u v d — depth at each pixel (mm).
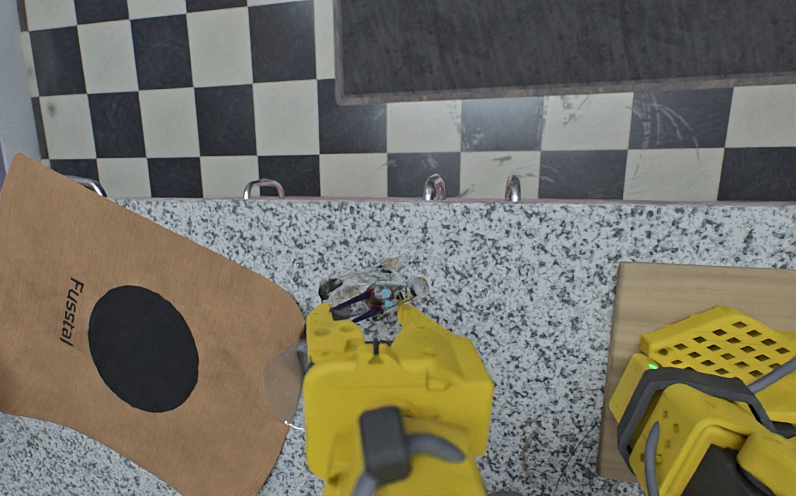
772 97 936
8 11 1359
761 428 149
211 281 322
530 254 260
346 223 286
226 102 1265
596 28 987
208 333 332
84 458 397
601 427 265
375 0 1097
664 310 238
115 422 376
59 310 367
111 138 1392
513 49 1039
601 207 245
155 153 1361
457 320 280
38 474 418
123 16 1294
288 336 302
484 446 131
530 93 1052
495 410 286
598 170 1051
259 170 1281
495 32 1041
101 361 366
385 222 280
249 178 1295
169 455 368
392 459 67
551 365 271
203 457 359
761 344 214
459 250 271
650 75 978
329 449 125
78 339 368
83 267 351
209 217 312
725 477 136
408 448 68
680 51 956
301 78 1193
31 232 357
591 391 267
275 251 304
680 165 1005
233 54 1230
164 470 372
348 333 137
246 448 343
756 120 951
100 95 1370
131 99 1344
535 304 266
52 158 1468
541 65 1031
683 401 161
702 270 229
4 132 1370
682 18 943
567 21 999
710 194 1001
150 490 384
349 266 292
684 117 984
